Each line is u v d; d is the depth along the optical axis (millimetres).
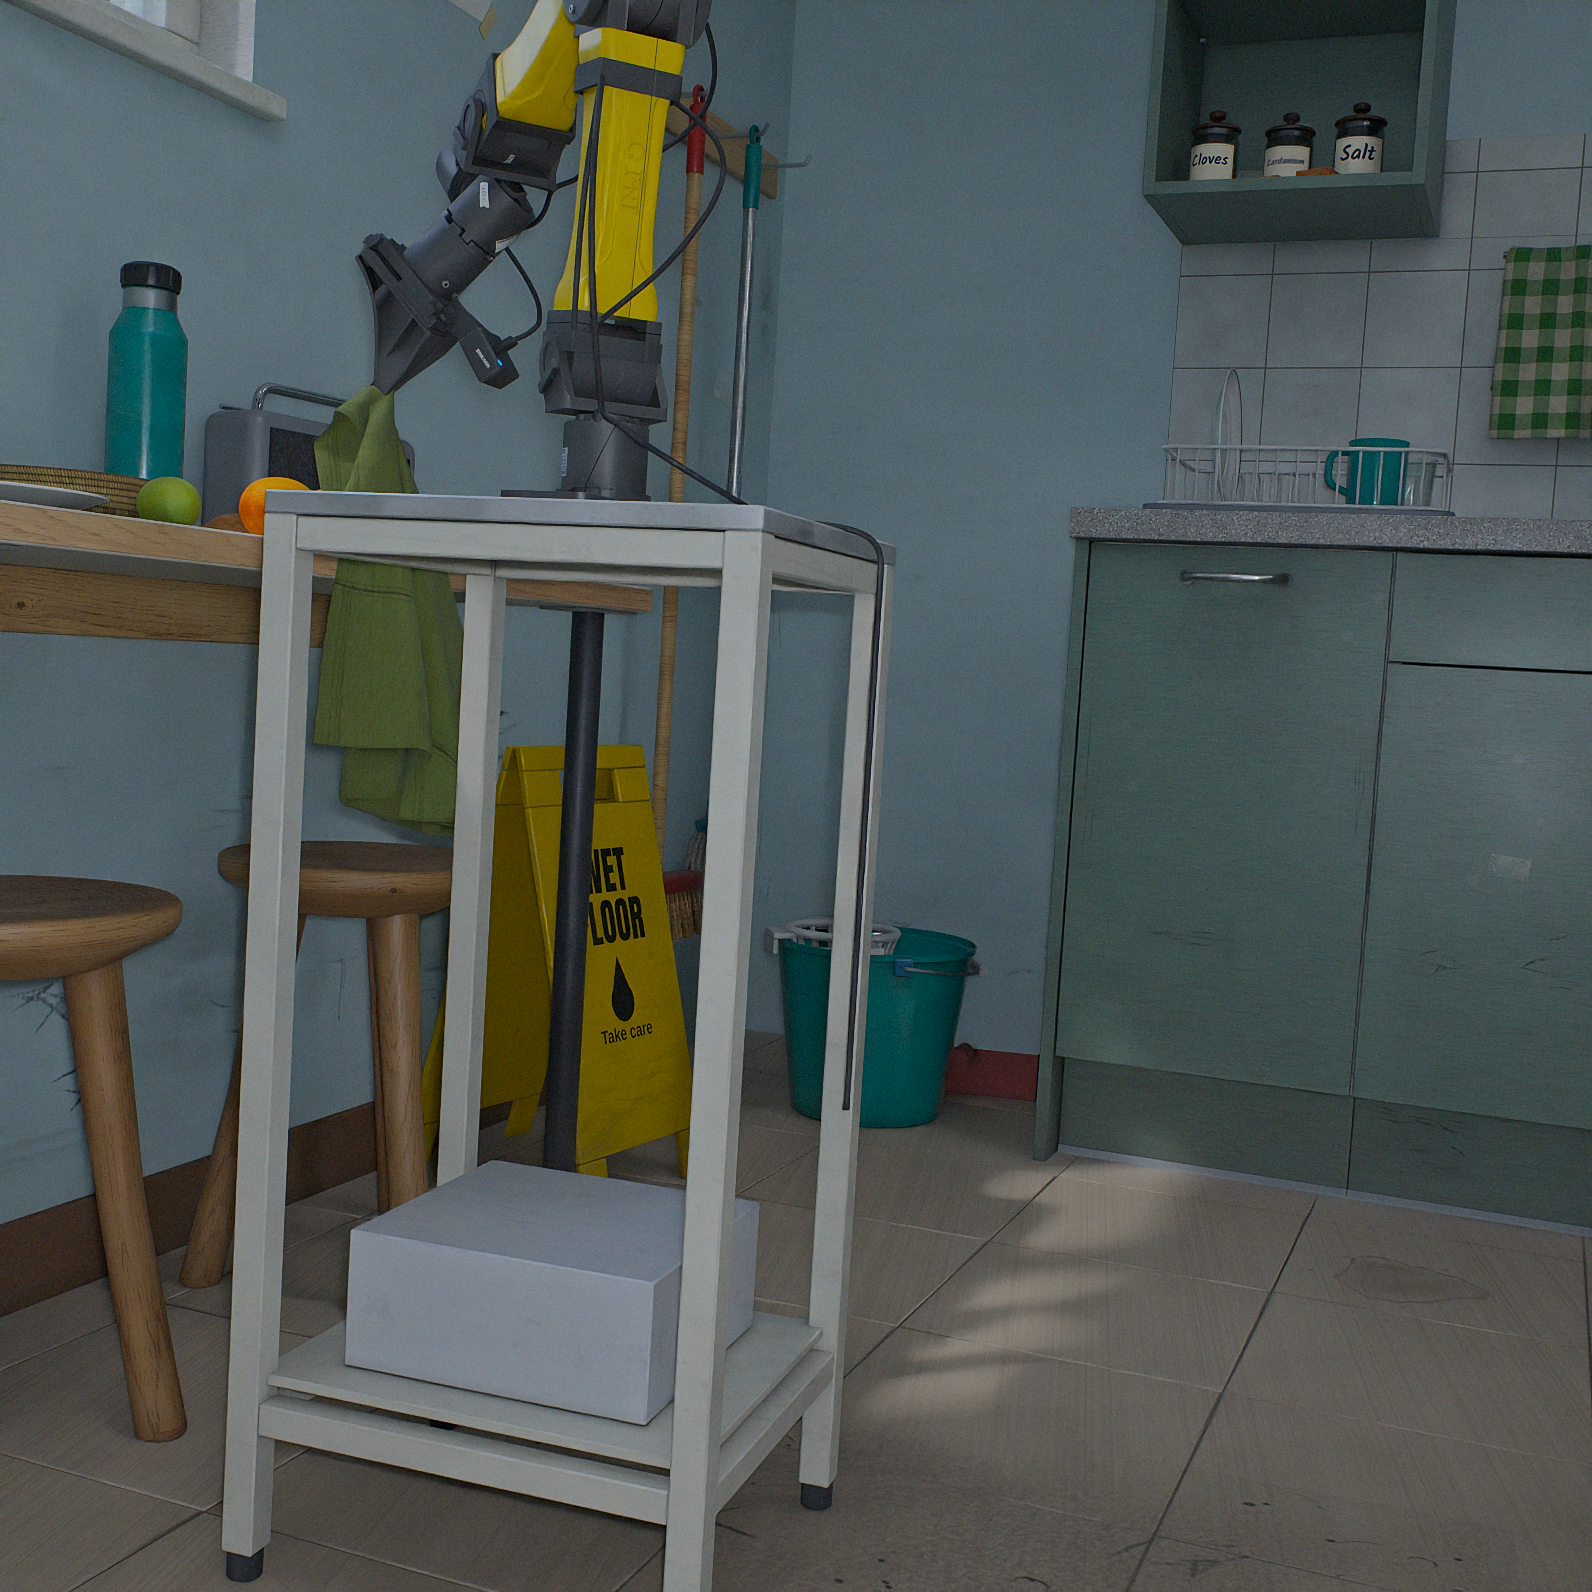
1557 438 2834
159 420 1752
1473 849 2362
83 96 1765
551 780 2287
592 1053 2269
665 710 2826
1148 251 3067
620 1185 1476
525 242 2518
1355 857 2418
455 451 2402
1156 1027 2525
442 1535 1401
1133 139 3070
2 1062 1770
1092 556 2534
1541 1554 1481
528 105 1472
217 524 1632
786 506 3330
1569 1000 2326
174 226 1893
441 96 2308
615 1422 1264
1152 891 2520
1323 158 2926
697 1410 1191
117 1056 1502
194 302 1929
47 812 1797
